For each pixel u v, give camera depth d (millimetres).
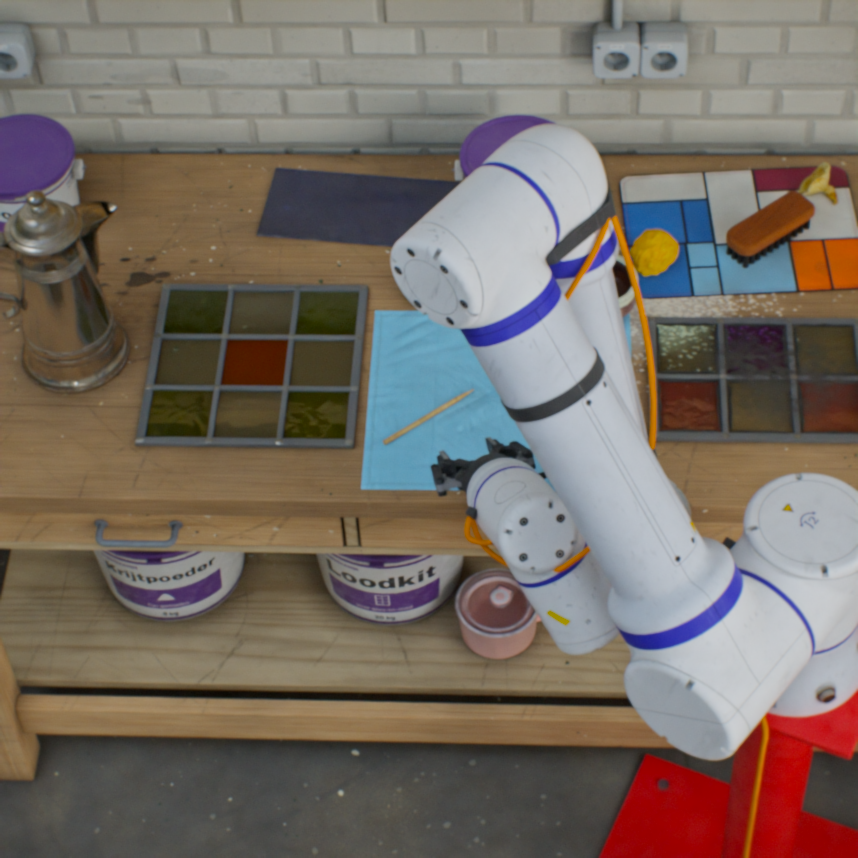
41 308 2985
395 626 3597
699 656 2415
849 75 3230
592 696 3510
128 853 3592
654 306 3145
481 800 3625
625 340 2489
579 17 3170
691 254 3206
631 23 3167
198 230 3291
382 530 3062
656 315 3133
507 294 2238
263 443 3005
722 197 3280
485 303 2223
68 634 3618
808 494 2563
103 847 3602
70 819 3639
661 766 3637
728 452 2964
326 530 3069
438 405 3042
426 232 2211
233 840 3599
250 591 3657
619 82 3264
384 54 3251
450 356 3100
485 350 2281
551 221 2264
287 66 3275
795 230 3207
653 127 3333
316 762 3688
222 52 3261
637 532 2365
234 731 3570
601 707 3499
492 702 3748
